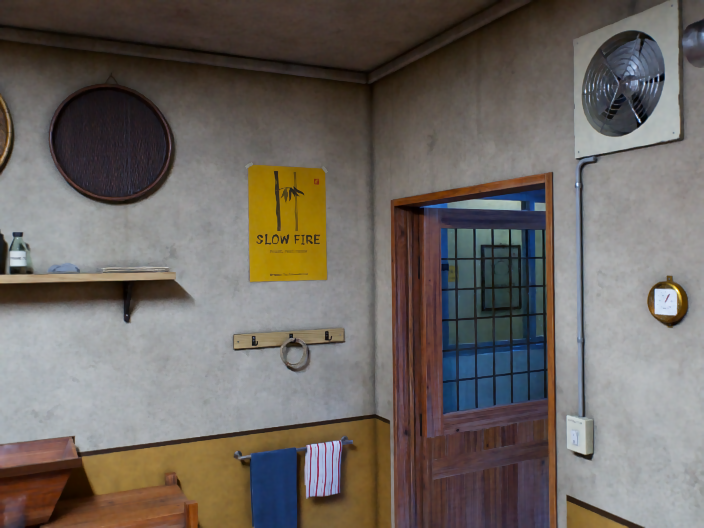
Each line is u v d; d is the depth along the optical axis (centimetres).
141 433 265.3
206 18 237.7
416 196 276.1
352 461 306.6
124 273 243.7
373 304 312.0
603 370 189.4
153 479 267.2
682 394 166.8
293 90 294.9
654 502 174.6
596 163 190.9
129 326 263.5
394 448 294.7
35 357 248.6
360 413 308.6
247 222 285.2
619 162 183.6
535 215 326.1
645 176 176.0
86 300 256.6
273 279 289.9
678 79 165.3
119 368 261.8
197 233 275.7
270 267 289.4
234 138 282.9
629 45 183.6
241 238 284.0
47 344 250.4
